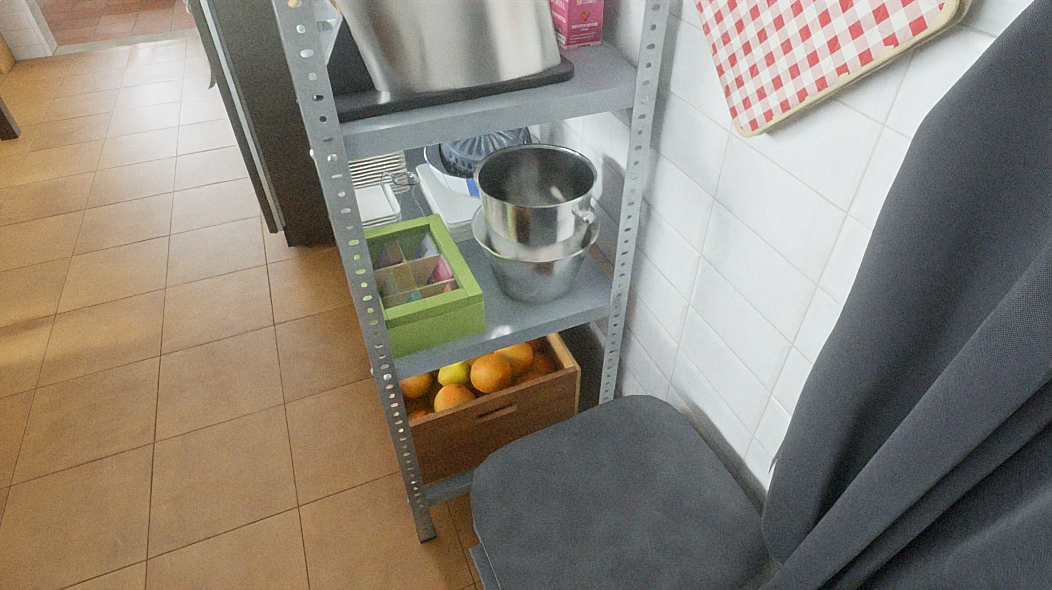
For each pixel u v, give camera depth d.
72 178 2.552
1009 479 0.512
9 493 1.421
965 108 0.427
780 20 0.577
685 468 0.891
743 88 0.649
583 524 0.840
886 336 0.533
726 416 0.934
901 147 0.537
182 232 2.256
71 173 2.585
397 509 1.409
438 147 1.278
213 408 1.628
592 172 1.009
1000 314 0.407
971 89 0.421
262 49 1.704
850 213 0.613
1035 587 0.451
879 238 0.509
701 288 0.907
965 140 0.432
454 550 1.336
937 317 0.515
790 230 0.698
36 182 2.526
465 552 1.332
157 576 1.280
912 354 0.541
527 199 1.129
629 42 0.915
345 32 0.703
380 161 1.306
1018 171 0.427
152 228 2.271
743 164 0.745
